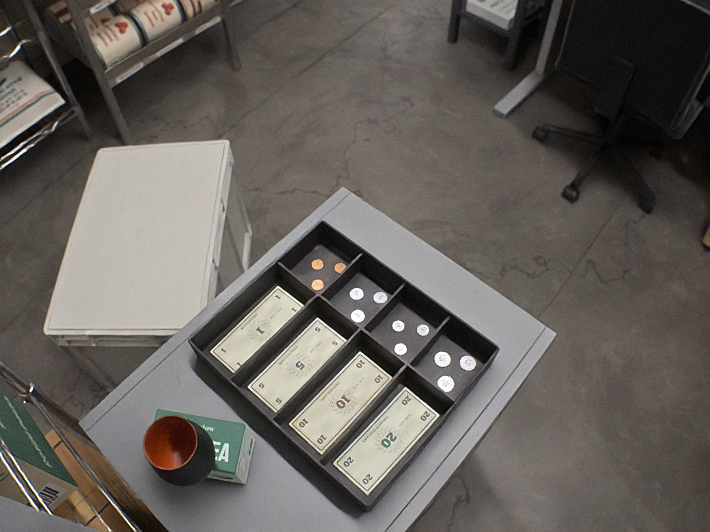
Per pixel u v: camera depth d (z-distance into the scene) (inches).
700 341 63.29
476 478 55.62
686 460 55.25
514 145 81.94
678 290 67.46
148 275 50.45
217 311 35.51
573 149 81.52
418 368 32.92
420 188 77.36
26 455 28.03
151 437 25.17
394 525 28.07
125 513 33.37
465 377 32.53
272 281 35.90
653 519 52.00
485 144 82.05
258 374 32.87
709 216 74.23
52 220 75.69
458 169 79.27
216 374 32.51
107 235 53.13
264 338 34.00
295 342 33.82
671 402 59.16
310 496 29.02
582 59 60.05
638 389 60.28
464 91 88.91
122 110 88.39
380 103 87.34
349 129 84.10
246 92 89.62
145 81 92.48
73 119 87.79
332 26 99.89
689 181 78.01
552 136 83.06
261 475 29.67
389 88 89.41
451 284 36.27
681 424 57.61
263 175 79.21
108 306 48.67
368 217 39.40
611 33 54.58
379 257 37.52
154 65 95.00
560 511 53.23
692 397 59.33
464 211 75.02
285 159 80.86
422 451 30.30
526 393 60.66
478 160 80.23
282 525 28.14
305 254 37.38
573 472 55.44
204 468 25.07
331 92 89.05
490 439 57.90
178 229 53.33
